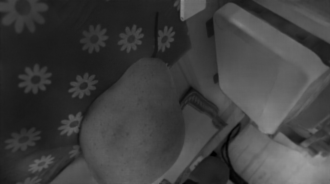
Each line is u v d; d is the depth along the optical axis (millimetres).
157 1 133
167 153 112
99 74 135
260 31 146
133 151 102
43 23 94
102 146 102
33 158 139
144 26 137
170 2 141
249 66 180
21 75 101
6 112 107
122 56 140
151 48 155
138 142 102
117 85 119
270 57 146
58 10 96
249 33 149
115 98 110
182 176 518
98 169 108
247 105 248
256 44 150
